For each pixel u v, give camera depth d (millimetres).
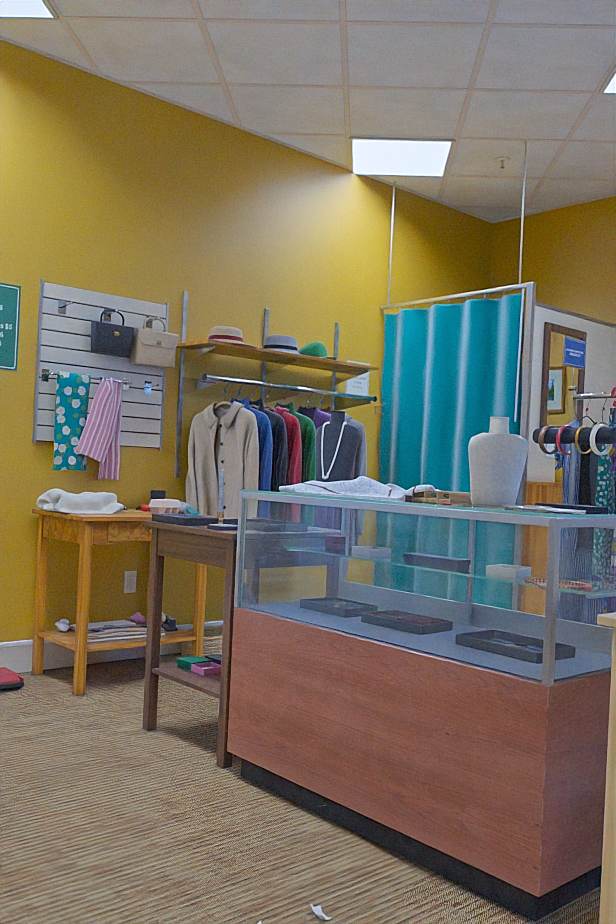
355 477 4773
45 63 4059
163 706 3609
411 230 5787
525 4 3429
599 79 4034
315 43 3822
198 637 4113
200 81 4256
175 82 4280
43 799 2568
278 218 5023
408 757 2249
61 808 2508
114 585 4389
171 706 3615
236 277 4836
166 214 4522
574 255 5844
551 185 5510
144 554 4500
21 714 3403
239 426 4305
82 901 1986
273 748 2662
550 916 2020
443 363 5210
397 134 4802
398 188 5689
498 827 2032
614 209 5634
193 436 4546
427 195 5823
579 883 2116
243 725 2779
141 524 3889
